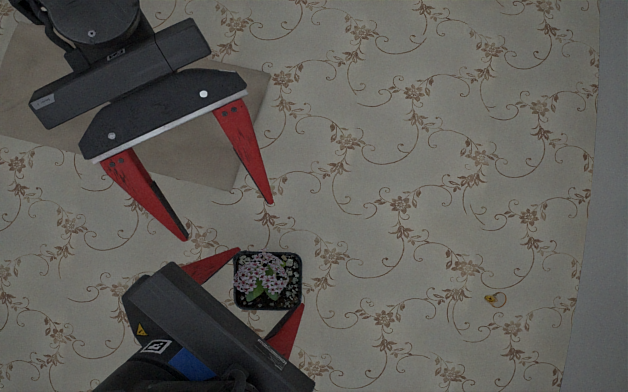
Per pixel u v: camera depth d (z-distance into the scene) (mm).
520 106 664
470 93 665
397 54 668
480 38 669
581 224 655
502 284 650
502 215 656
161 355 406
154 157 653
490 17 671
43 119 417
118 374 388
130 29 415
